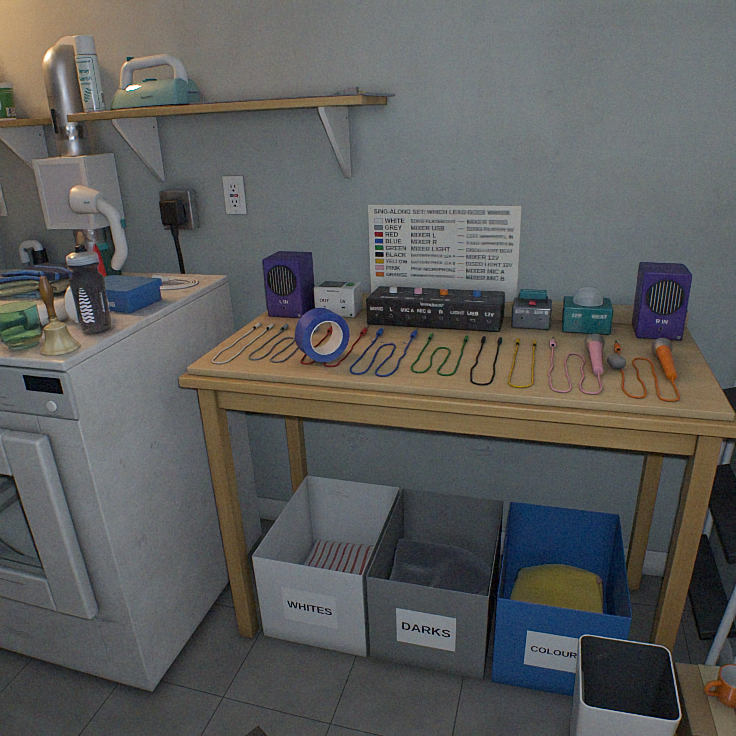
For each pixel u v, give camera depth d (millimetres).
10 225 2137
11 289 1670
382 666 1671
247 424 2180
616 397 1205
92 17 1761
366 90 1635
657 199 1541
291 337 1589
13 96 1836
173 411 1605
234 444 1949
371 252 1748
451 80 1568
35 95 1912
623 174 1541
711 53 1384
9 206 2107
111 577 1437
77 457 1309
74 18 1777
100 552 1412
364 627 1658
